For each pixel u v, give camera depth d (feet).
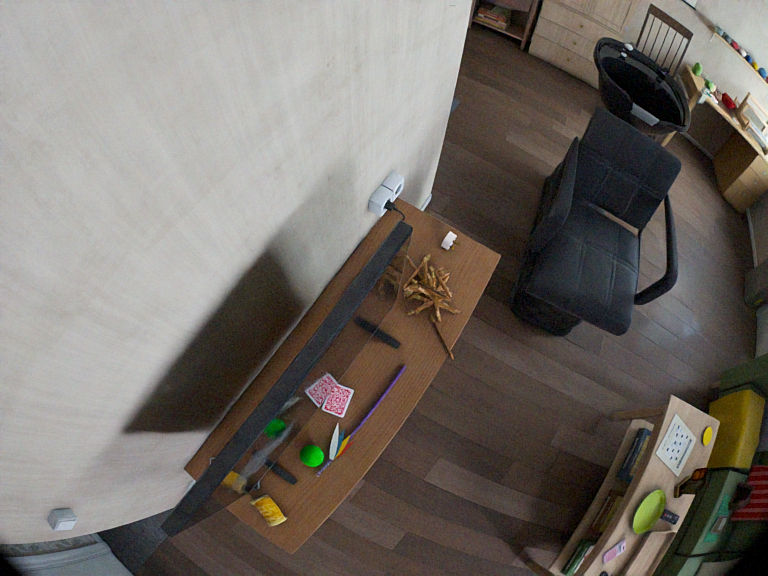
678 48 5.381
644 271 5.070
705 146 7.053
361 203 2.999
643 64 3.661
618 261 3.497
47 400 0.701
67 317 0.789
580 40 7.338
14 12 0.269
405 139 3.160
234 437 1.229
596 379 4.090
